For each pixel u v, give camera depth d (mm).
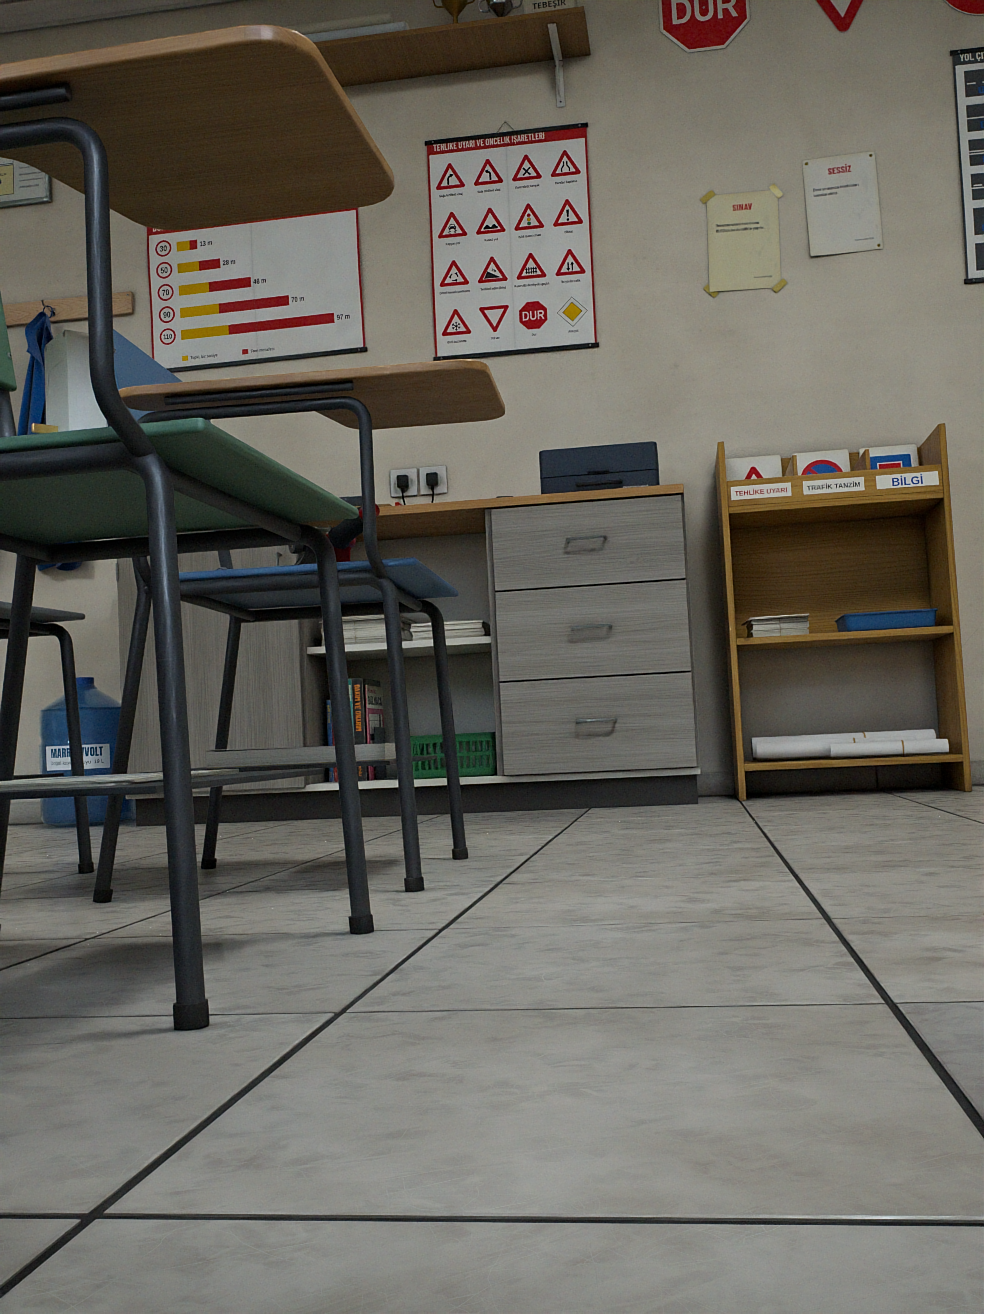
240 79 908
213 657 3506
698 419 3759
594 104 3863
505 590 3400
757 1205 523
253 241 3996
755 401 3736
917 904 1347
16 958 1278
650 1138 616
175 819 923
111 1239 521
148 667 3533
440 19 3954
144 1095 739
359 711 3542
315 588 1748
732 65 3805
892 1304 429
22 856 2656
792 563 3673
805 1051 765
